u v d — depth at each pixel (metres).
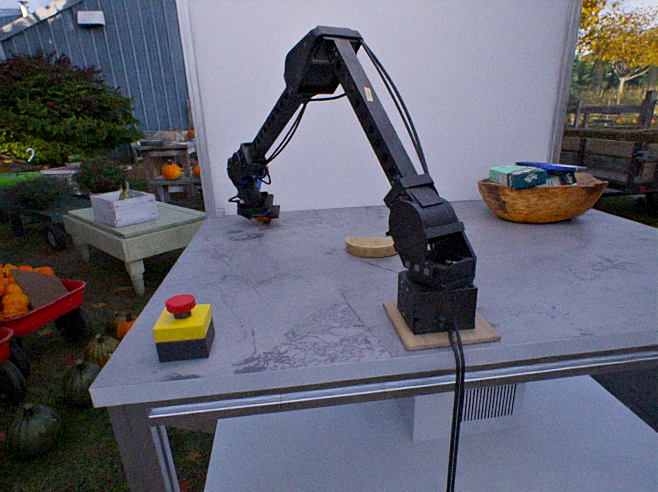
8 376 1.625
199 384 0.536
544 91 1.407
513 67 1.365
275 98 1.298
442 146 1.424
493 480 1.009
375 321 0.663
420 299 0.584
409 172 0.629
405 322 0.638
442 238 0.619
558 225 1.156
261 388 0.551
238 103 1.288
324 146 1.370
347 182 1.422
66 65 7.769
